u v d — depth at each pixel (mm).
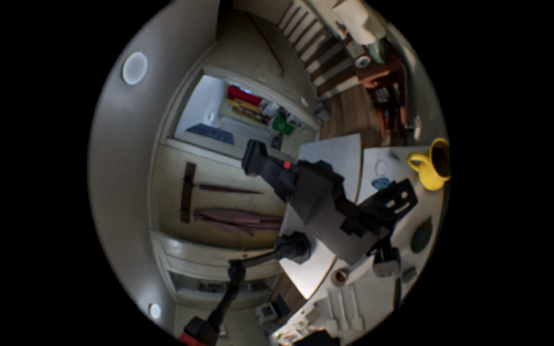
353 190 329
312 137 1677
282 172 161
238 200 1005
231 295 136
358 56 243
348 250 57
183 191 746
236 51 849
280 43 1130
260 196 1107
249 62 948
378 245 52
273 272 1181
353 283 148
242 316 793
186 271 640
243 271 220
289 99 1225
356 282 141
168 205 675
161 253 480
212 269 755
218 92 2035
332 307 138
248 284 1459
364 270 144
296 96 1278
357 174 326
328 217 81
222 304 99
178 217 723
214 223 804
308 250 427
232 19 655
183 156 752
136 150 344
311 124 1479
